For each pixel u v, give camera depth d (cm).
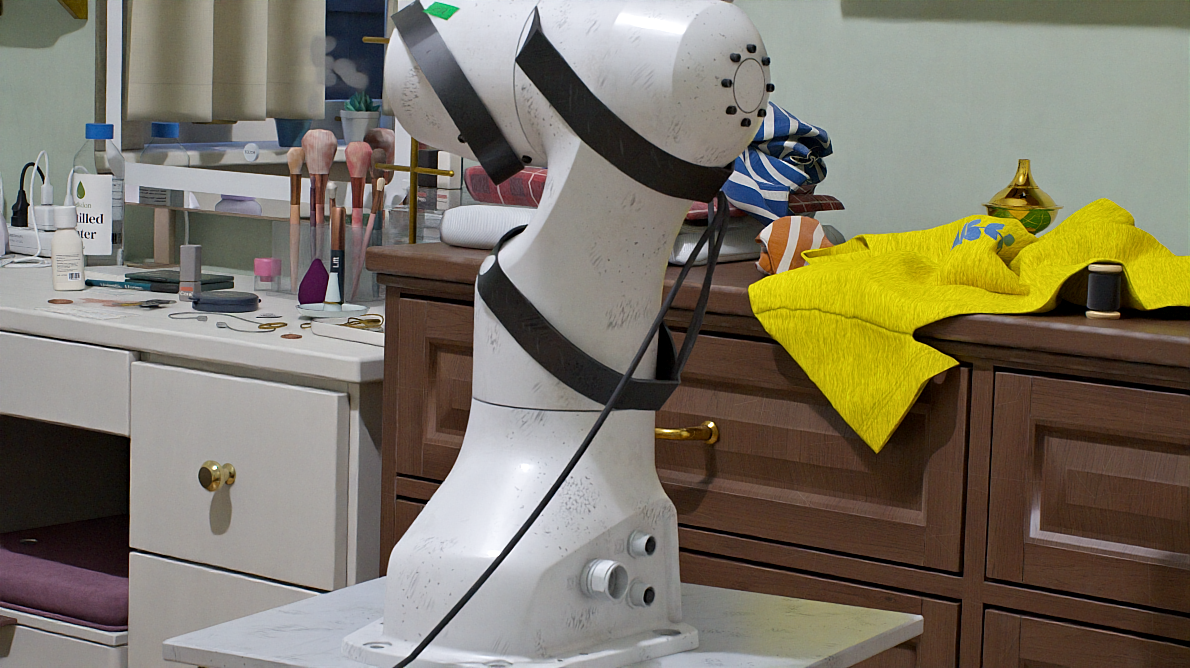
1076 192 282.5
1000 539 233.2
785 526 247.1
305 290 315.0
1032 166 285.5
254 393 289.6
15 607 321.8
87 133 356.5
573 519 168.3
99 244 356.2
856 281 239.1
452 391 271.3
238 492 292.1
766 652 172.7
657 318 166.6
